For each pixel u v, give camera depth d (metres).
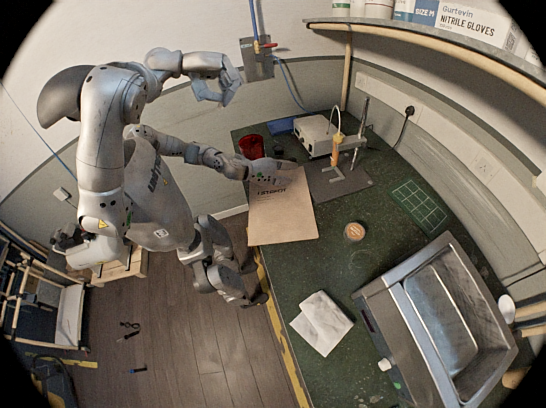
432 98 0.471
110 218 0.193
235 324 1.033
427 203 0.541
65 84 0.125
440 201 0.540
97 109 0.117
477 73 0.273
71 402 0.465
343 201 0.589
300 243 0.517
